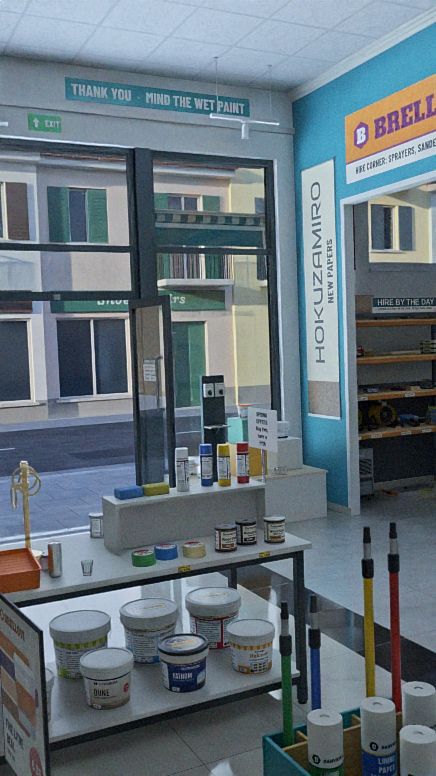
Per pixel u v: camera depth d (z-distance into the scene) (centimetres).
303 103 767.6
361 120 684.3
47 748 152.2
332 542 642.0
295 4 577.0
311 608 226.5
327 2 575.6
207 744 327.5
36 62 669.9
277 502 708.9
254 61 692.3
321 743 209.7
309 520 722.2
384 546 624.1
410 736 201.9
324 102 735.1
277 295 794.3
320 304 759.1
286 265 790.8
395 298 786.3
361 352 813.1
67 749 327.6
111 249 712.3
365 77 676.9
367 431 792.3
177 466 365.7
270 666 361.7
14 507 338.0
